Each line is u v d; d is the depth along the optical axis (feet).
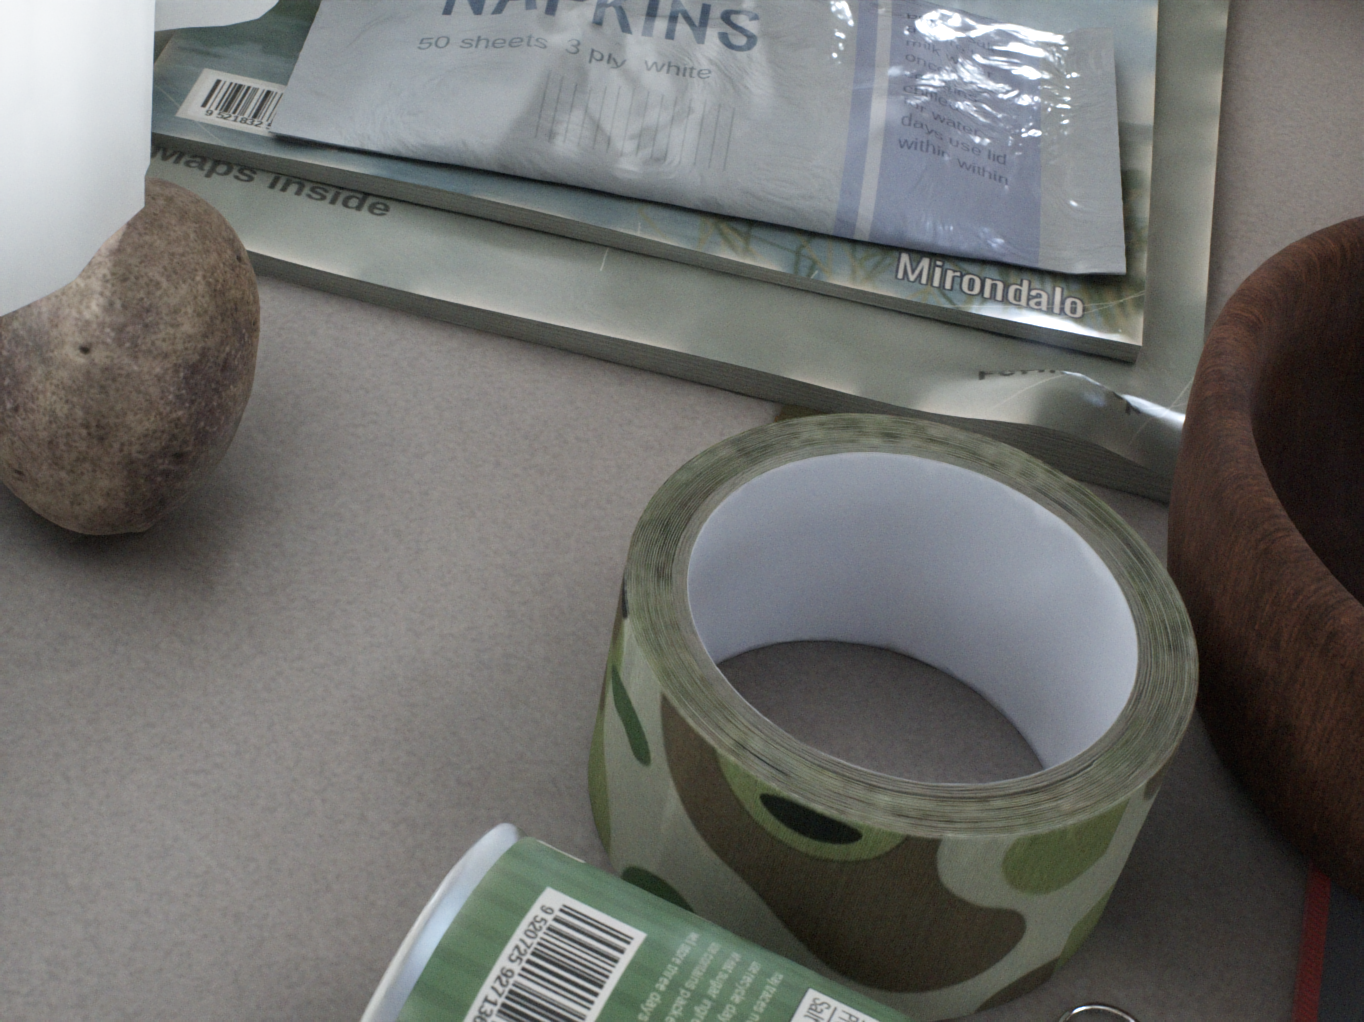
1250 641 1.496
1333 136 2.305
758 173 2.004
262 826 1.511
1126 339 1.951
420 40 2.078
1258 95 2.340
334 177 1.974
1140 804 1.419
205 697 1.582
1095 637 1.552
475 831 1.533
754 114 2.038
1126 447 1.850
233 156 1.978
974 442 1.598
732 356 1.881
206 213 1.611
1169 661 1.472
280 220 1.936
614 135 2.013
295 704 1.589
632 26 2.100
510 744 1.591
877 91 2.084
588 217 1.977
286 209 1.949
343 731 1.578
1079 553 1.550
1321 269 1.692
